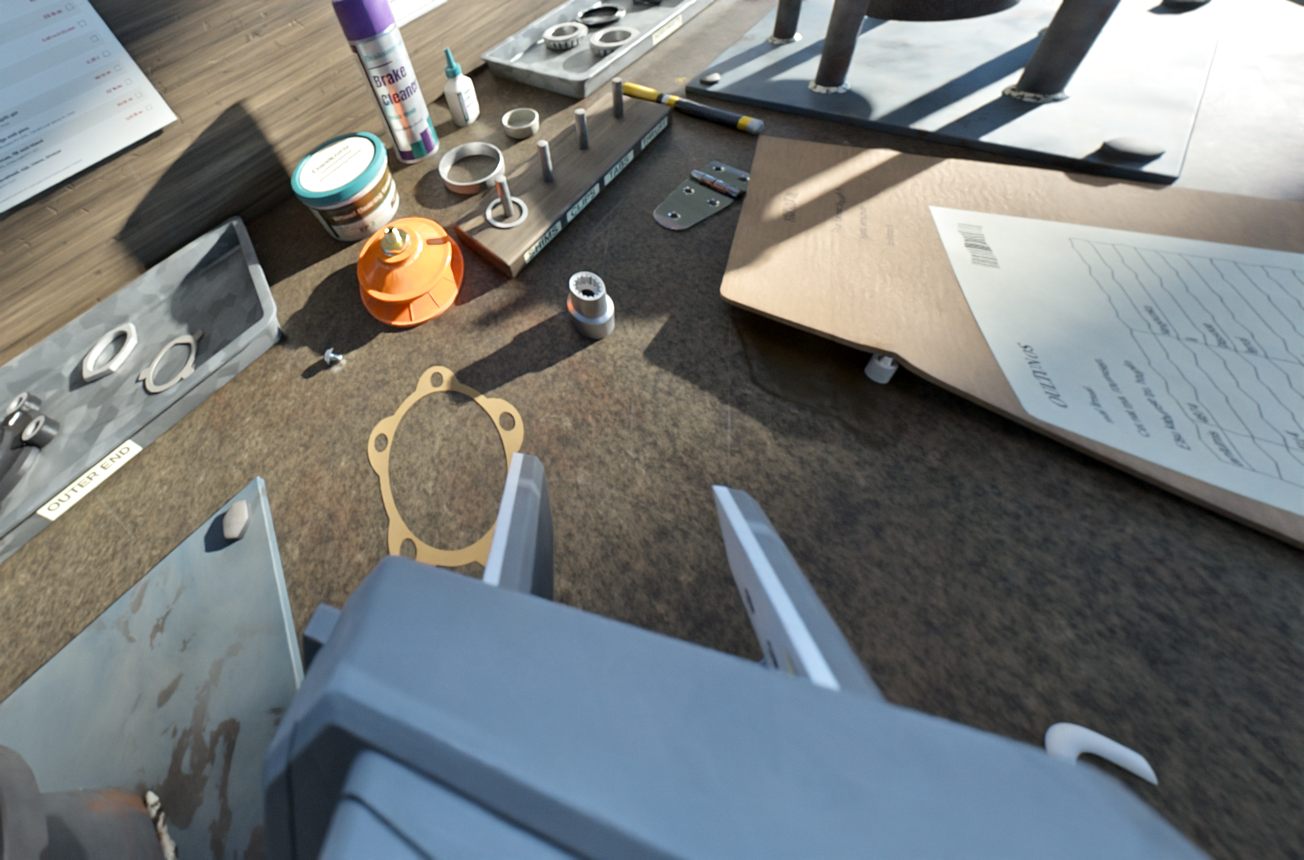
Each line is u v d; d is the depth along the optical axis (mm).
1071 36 274
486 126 539
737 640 165
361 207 416
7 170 385
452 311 332
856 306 232
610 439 231
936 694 143
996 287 225
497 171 436
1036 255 230
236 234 499
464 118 549
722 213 321
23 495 325
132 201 458
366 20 423
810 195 304
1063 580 152
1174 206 227
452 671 58
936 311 223
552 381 265
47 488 285
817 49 427
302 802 56
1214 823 116
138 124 431
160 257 494
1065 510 164
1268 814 115
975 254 240
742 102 411
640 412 236
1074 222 236
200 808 171
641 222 340
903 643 153
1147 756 125
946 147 303
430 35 606
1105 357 190
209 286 460
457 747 50
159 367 386
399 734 53
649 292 291
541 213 358
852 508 183
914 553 168
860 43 412
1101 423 173
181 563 245
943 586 160
